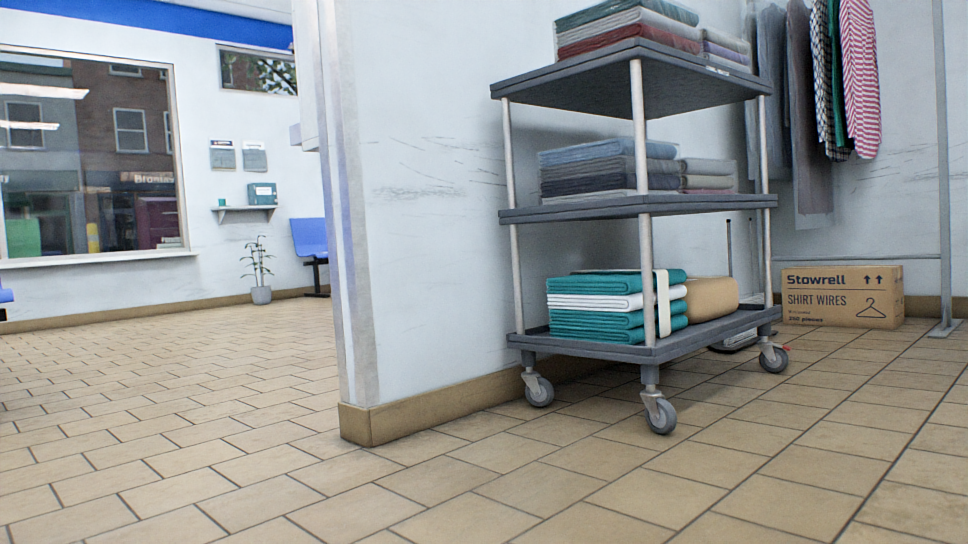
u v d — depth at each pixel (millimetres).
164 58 5446
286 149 6272
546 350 1658
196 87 5644
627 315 1538
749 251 3092
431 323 1654
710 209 1607
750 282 3101
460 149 1727
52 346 3781
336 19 1449
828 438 1348
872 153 2649
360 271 1497
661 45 1433
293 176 6327
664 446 1381
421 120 1630
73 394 2341
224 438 1664
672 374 2035
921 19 2622
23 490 1355
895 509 1001
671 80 1631
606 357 1514
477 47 1773
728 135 2926
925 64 2630
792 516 1010
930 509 990
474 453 1425
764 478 1168
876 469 1165
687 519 1031
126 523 1156
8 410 2137
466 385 1729
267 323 4243
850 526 960
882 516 982
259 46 6064
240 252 5941
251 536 1076
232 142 5872
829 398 1640
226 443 1618
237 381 2395
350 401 1566
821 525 972
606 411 1678
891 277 2482
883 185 2798
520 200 1900
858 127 2505
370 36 1518
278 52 6205
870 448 1271
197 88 5651
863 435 1348
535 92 1671
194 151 5636
